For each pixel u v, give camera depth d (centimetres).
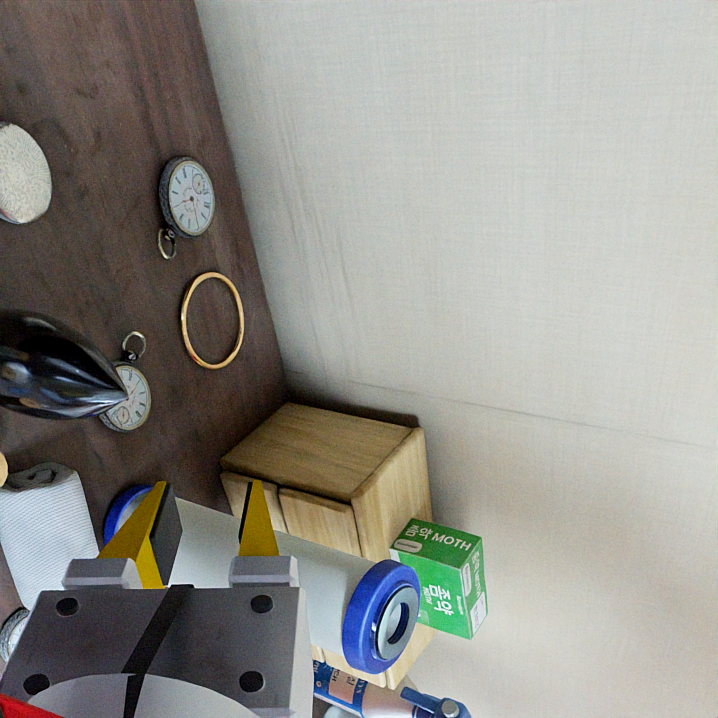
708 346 44.5
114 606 19.7
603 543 59.8
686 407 48.0
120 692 15.5
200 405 58.0
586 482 56.5
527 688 79.8
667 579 58.7
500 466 60.2
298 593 19.9
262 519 23.6
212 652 18.5
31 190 40.7
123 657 18.4
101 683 15.7
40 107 40.7
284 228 55.6
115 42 42.9
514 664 78.1
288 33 45.4
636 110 38.3
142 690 15.6
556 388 52.3
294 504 58.2
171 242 50.3
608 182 41.4
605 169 41.0
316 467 58.5
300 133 49.6
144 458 55.1
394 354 58.2
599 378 49.9
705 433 48.5
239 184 55.1
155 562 24.1
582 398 51.7
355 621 42.9
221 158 51.7
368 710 78.8
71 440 49.4
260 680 17.5
